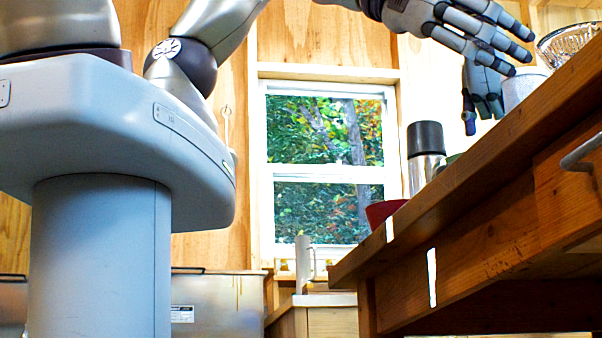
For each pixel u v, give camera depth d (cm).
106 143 97.8
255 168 358.9
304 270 316.1
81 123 92.3
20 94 93.5
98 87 93.7
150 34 377.4
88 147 98.8
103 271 103.7
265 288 353.8
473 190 111.7
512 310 167.8
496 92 140.9
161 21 380.2
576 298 171.1
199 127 111.0
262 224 359.8
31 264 107.9
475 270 117.8
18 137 95.1
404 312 144.8
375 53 395.3
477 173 105.2
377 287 159.6
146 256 107.1
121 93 96.4
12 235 340.5
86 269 103.5
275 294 330.4
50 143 97.2
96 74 93.9
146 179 109.9
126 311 103.3
